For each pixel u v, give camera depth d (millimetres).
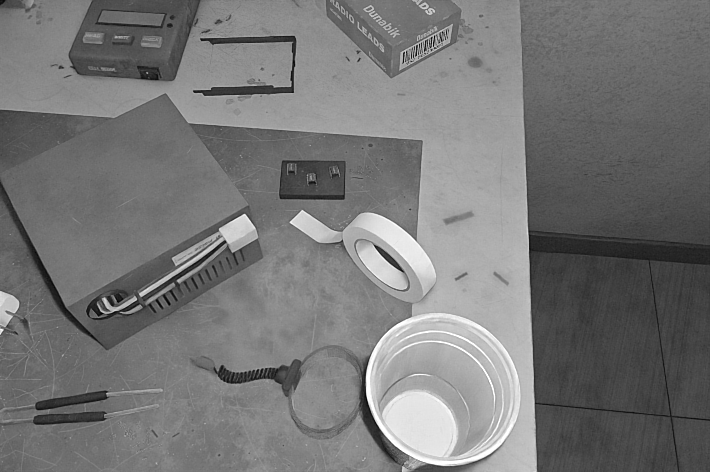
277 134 644
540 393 1305
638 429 1267
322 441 494
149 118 544
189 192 506
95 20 679
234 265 553
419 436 493
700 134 1102
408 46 658
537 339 1362
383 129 649
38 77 689
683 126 1089
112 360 528
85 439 497
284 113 660
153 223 492
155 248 481
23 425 503
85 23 677
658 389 1306
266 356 529
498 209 600
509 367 409
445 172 622
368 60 696
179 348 533
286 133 644
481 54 699
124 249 481
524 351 531
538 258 1458
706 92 1019
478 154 632
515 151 634
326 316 546
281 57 700
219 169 517
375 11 668
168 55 654
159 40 658
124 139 533
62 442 496
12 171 518
